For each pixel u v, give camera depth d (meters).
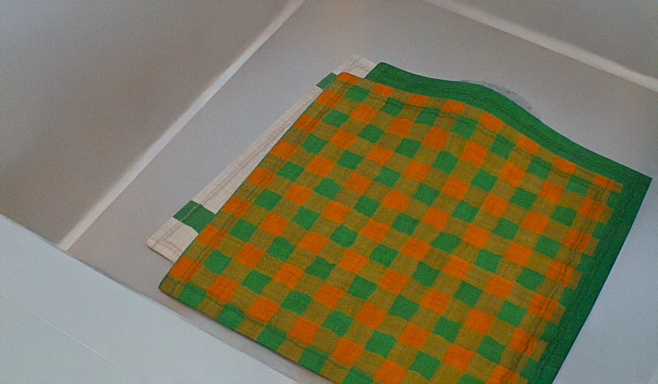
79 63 0.469
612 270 0.501
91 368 0.286
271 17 0.620
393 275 0.494
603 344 0.473
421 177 0.535
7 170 0.452
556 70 0.597
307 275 0.494
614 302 0.488
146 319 0.297
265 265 0.498
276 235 0.510
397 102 0.569
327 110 0.569
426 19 0.627
